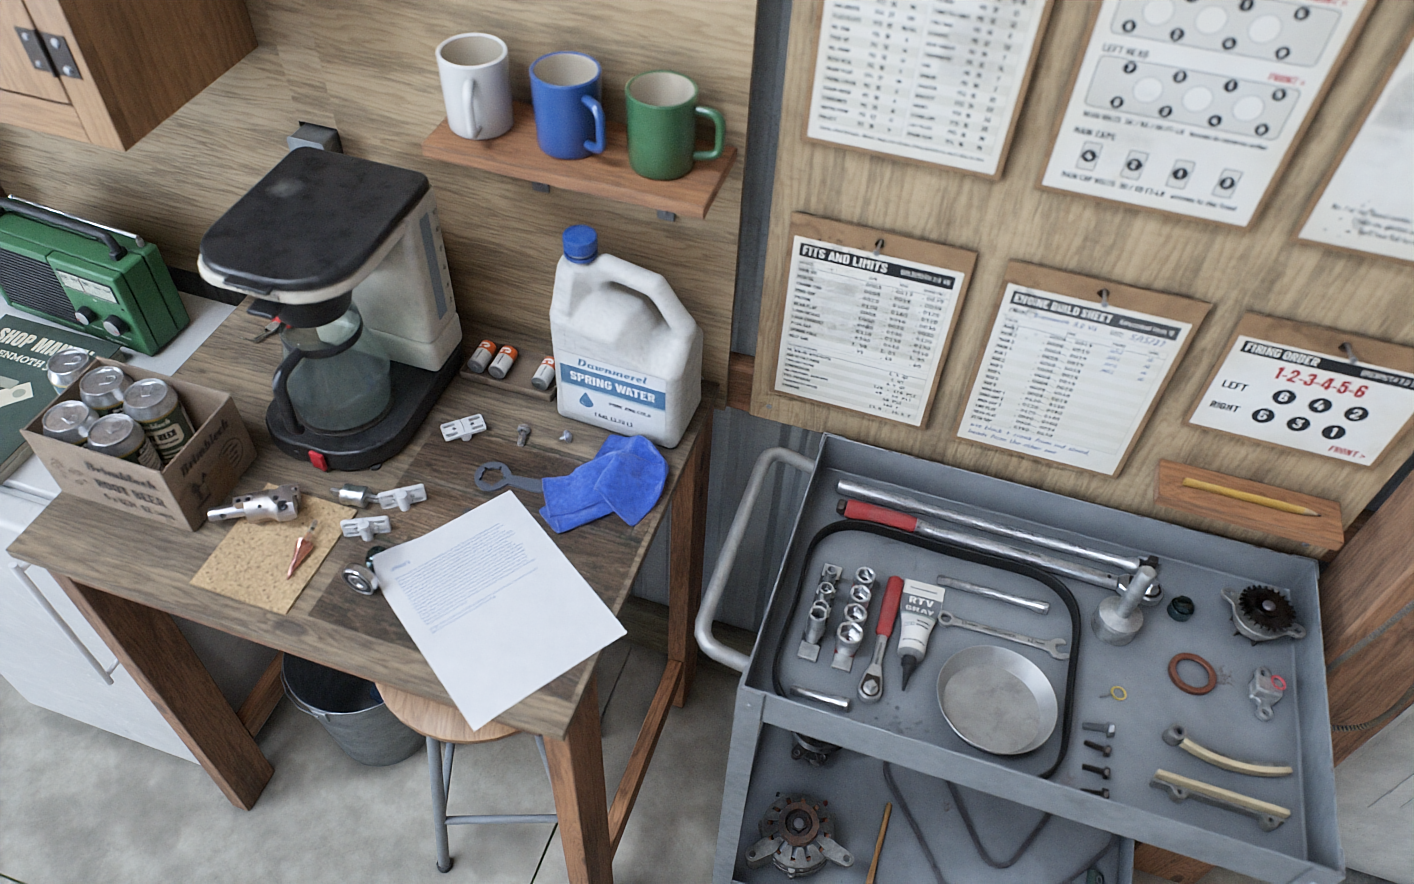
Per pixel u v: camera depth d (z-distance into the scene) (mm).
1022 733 1287
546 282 1525
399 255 1336
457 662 1235
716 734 2144
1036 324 1281
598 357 1374
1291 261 1125
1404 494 1286
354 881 1930
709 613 1325
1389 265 1093
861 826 1905
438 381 1498
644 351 1364
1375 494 1314
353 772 2069
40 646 1789
